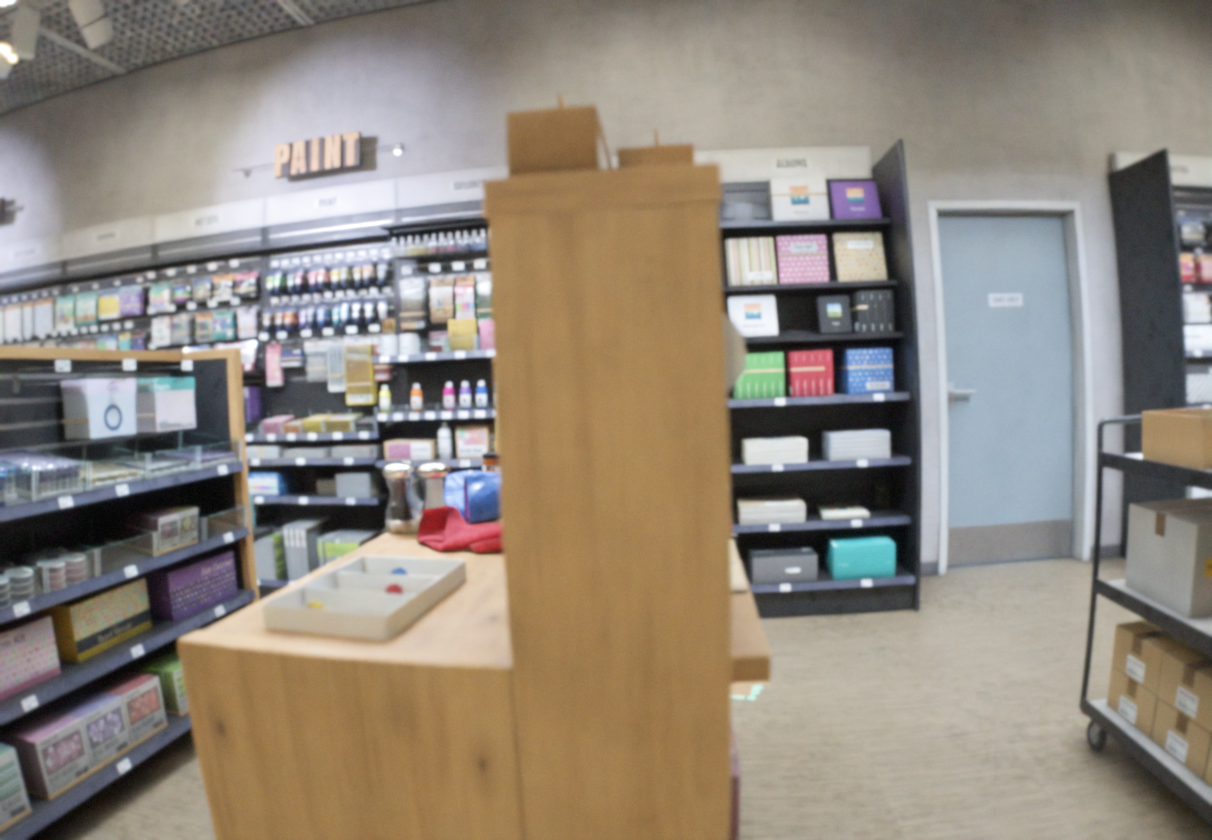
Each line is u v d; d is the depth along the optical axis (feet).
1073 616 9.176
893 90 12.053
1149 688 4.970
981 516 12.389
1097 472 5.785
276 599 2.489
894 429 11.558
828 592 10.677
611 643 1.999
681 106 12.567
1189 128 11.217
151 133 14.034
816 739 6.858
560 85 12.840
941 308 12.032
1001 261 12.233
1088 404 11.682
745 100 12.416
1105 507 11.688
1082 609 9.384
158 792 5.788
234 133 13.741
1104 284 11.605
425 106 13.182
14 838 4.055
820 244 11.541
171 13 11.985
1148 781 4.916
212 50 13.799
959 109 11.896
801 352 10.990
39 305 14.080
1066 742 5.915
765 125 12.383
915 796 5.549
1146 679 5.031
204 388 8.428
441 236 12.309
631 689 1.994
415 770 2.089
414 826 2.096
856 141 12.176
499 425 2.025
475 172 12.813
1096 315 11.644
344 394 13.266
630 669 1.993
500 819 2.057
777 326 12.228
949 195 11.978
